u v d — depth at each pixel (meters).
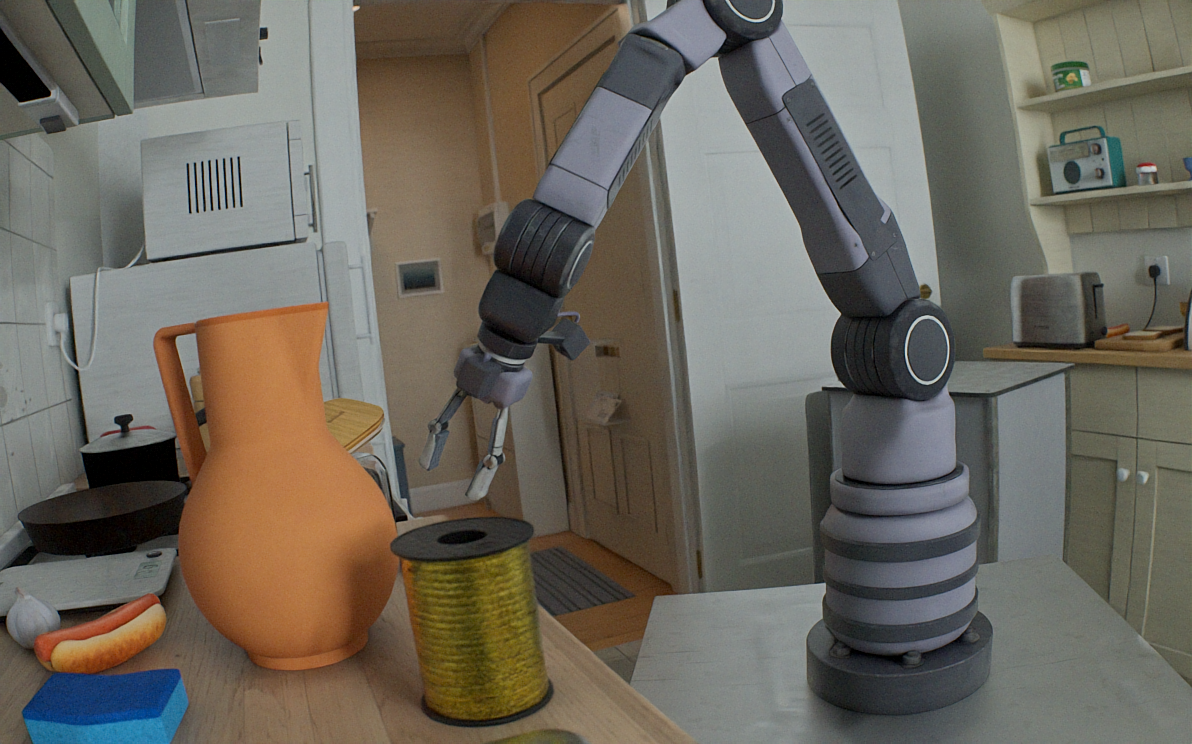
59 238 1.497
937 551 0.723
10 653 0.539
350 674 0.519
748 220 2.552
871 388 0.780
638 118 0.631
